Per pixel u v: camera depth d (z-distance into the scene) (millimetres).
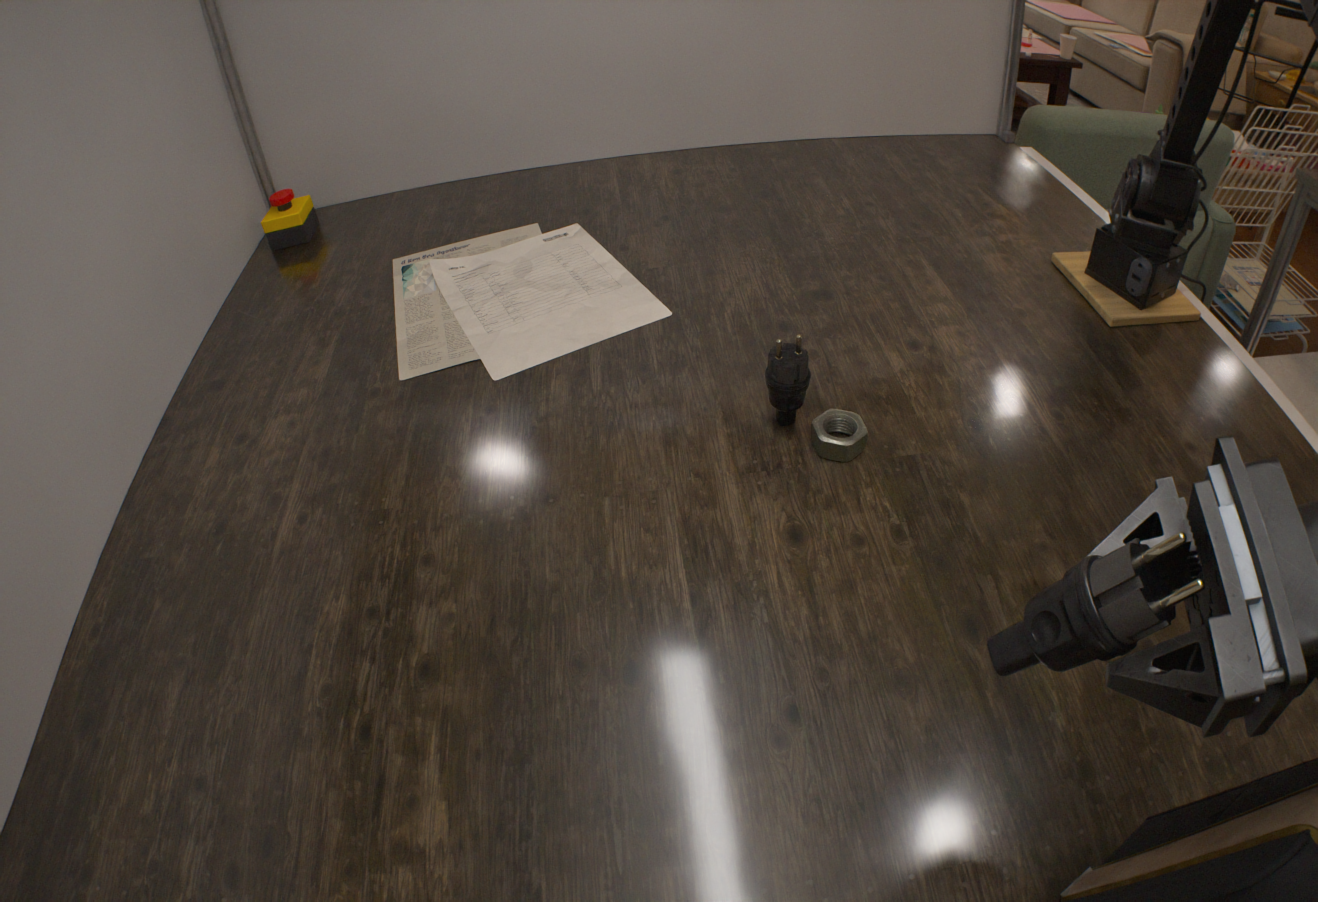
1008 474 654
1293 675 192
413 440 739
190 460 746
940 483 653
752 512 645
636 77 1107
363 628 584
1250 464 243
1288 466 630
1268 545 220
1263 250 2056
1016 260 912
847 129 1207
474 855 452
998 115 1199
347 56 1007
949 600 567
